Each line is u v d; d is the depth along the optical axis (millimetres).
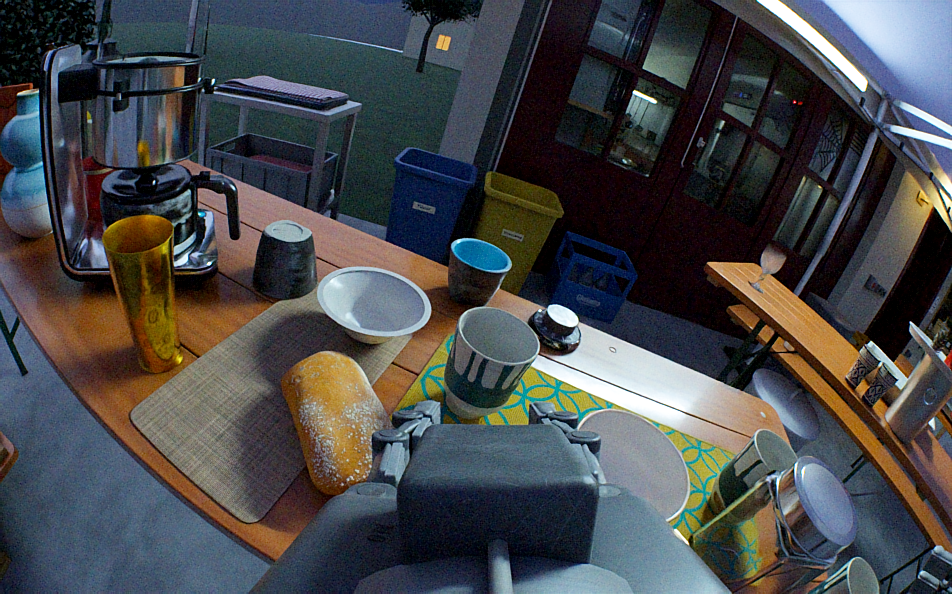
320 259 571
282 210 659
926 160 1307
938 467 473
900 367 1147
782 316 997
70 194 323
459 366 357
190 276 415
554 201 2029
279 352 397
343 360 364
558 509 52
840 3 930
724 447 446
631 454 370
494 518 53
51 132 246
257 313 436
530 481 55
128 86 273
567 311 571
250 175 1775
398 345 463
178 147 354
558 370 506
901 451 521
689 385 553
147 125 308
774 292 1192
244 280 477
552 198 2089
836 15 1026
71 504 607
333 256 584
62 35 2260
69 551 504
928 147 1260
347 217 2410
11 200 314
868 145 1385
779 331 933
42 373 847
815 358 821
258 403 336
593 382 503
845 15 974
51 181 270
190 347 360
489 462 63
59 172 282
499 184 2132
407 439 146
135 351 325
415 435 152
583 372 517
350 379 344
